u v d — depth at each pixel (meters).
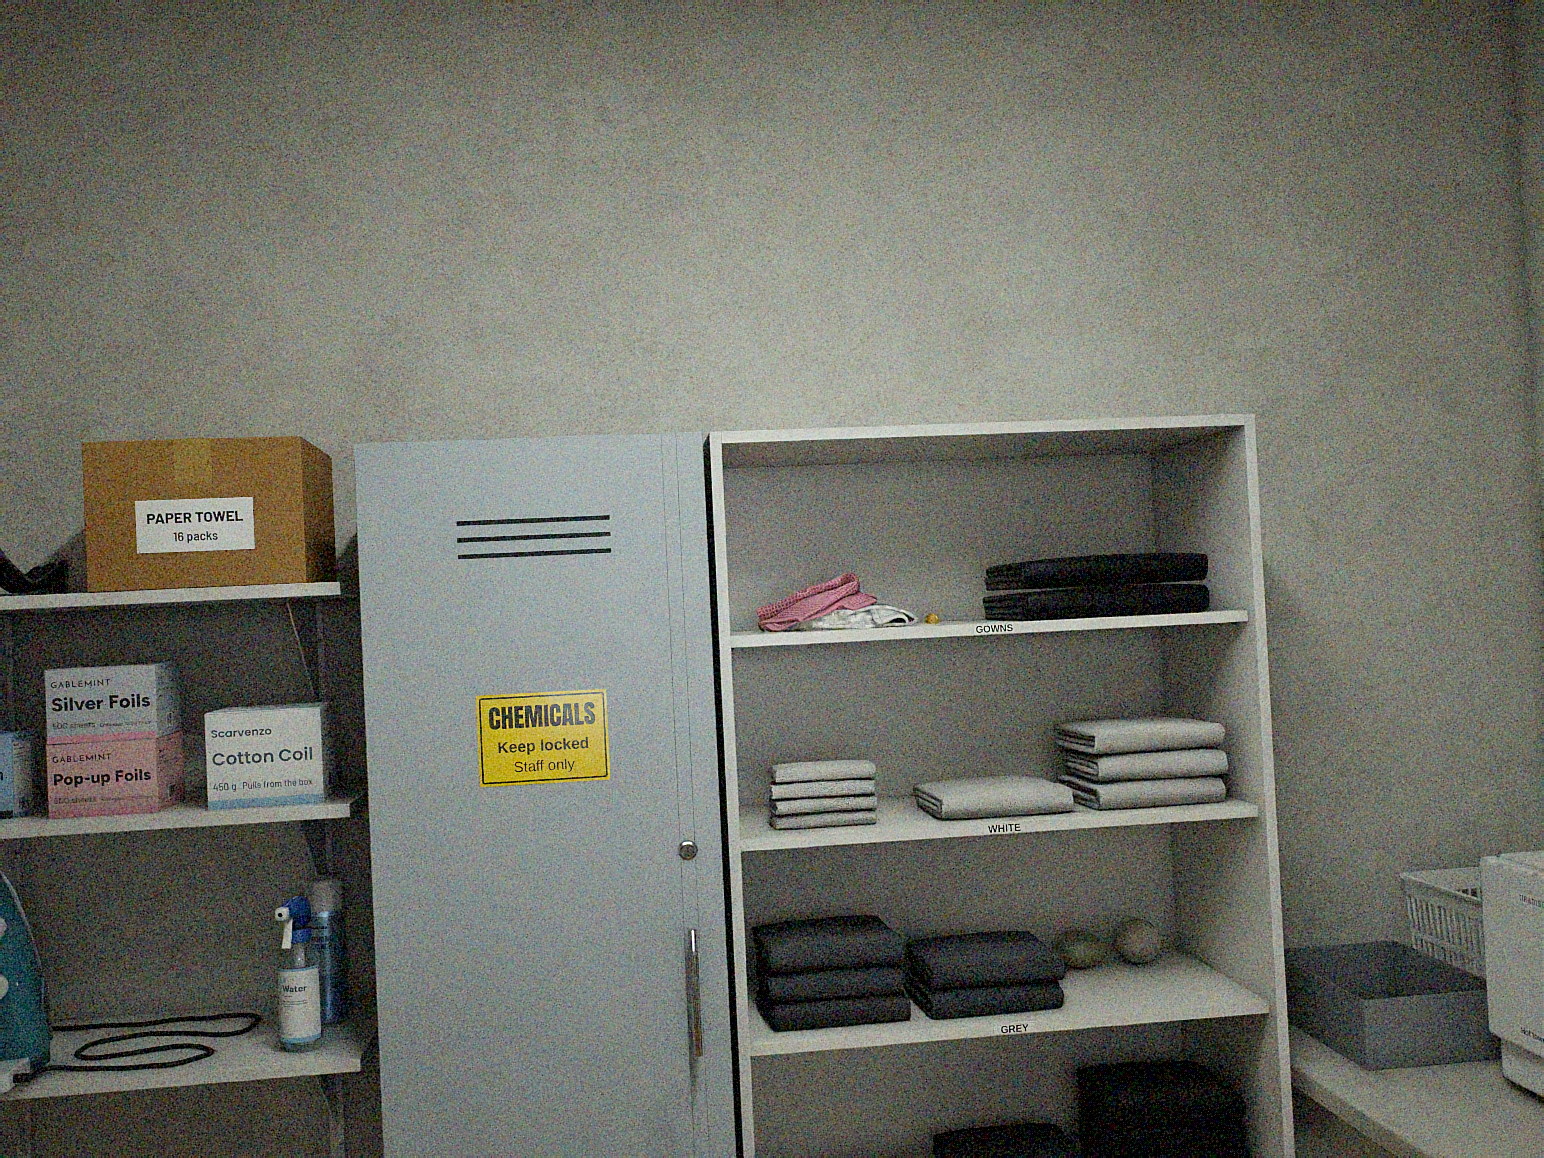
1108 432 2.016
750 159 2.301
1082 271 2.359
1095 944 2.220
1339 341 2.407
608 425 2.265
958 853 2.305
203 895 2.178
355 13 2.236
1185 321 2.377
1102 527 2.345
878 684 2.297
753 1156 1.902
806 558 2.288
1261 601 2.001
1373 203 2.420
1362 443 2.407
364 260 2.228
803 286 2.306
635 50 2.284
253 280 2.209
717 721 2.016
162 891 2.171
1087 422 1.979
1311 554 2.392
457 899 1.838
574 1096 1.848
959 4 2.346
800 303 2.304
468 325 2.244
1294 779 2.379
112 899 2.163
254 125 2.214
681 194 2.287
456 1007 1.834
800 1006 1.979
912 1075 2.287
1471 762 2.415
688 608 1.880
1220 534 2.101
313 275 2.219
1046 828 1.981
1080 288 2.358
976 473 2.323
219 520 1.886
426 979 1.831
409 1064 1.826
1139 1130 2.034
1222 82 2.395
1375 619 2.402
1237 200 2.392
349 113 2.231
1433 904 2.362
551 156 2.265
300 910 1.934
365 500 1.837
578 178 2.269
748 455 2.094
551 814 1.854
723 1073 1.871
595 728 1.862
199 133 2.205
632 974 1.861
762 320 2.297
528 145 2.261
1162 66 2.383
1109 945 2.329
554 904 1.851
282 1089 2.184
